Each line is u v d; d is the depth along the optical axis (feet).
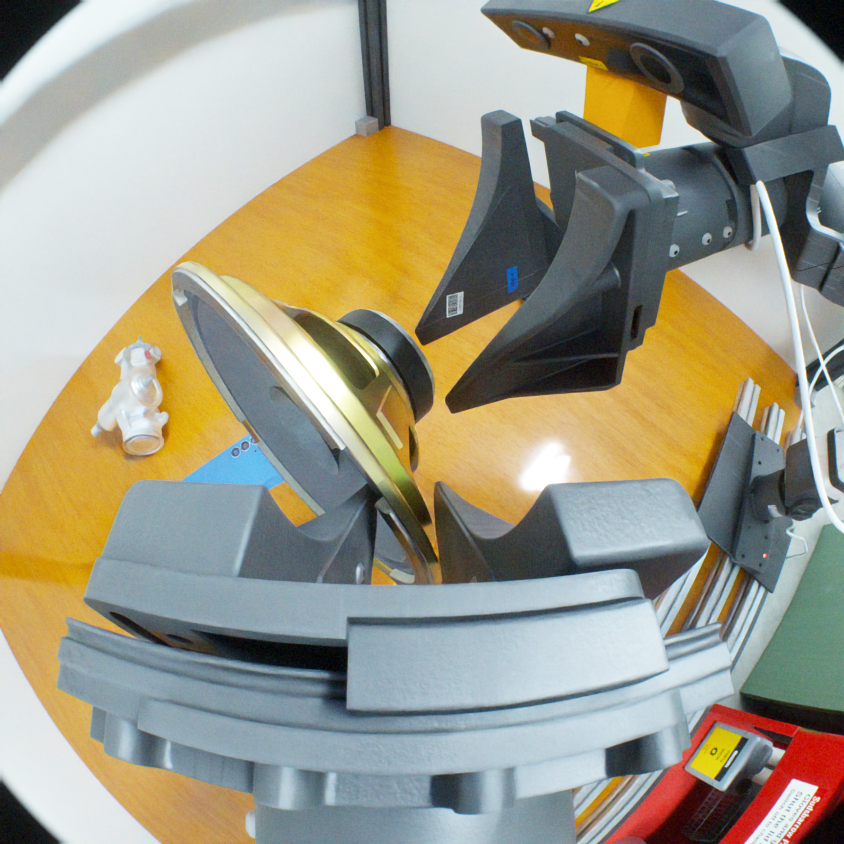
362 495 0.412
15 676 0.992
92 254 1.412
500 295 0.663
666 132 1.377
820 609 2.959
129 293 1.790
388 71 1.987
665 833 2.174
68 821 0.498
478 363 0.536
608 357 0.505
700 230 0.415
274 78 1.550
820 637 2.627
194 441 1.587
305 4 1.218
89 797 0.764
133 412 1.393
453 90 1.917
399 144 2.342
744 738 2.100
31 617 1.211
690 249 0.439
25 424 1.486
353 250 1.956
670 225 0.359
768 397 1.740
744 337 1.872
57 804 0.538
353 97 2.108
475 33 1.455
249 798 1.054
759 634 3.560
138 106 1.060
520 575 0.173
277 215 2.067
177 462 1.552
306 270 1.907
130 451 1.461
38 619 1.216
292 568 0.166
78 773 0.851
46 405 1.595
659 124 0.318
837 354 1.387
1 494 1.424
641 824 2.282
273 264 1.925
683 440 1.638
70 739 0.992
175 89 1.150
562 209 0.474
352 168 2.229
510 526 0.301
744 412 1.590
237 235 2.015
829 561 3.367
